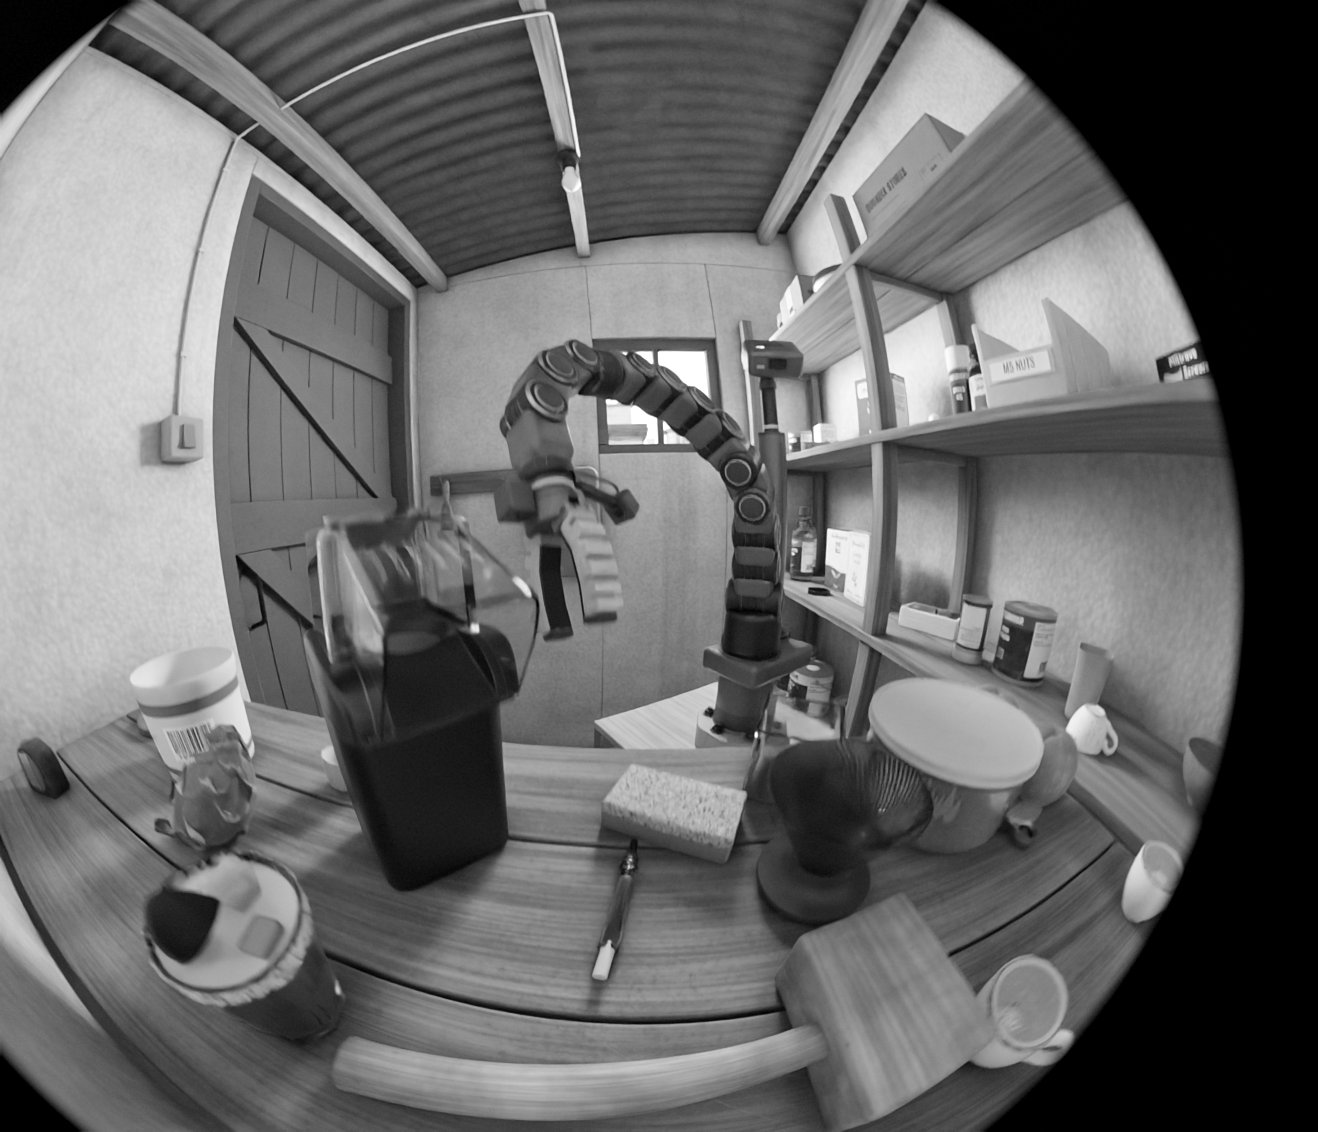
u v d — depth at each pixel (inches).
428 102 19.16
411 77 15.65
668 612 58.73
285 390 34.93
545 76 16.30
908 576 31.10
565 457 11.74
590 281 50.41
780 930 6.59
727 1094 2.84
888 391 20.46
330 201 30.30
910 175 9.08
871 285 18.62
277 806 12.02
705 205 38.16
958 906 4.57
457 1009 5.58
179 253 16.11
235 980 3.15
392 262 46.97
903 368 26.90
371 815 8.26
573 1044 4.70
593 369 14.42
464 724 9.32
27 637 10.48
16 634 9.75
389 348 54.26
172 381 19.48
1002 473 16.83
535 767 15.23
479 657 8.88
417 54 12.93
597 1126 2.71
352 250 37.18
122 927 4.74
